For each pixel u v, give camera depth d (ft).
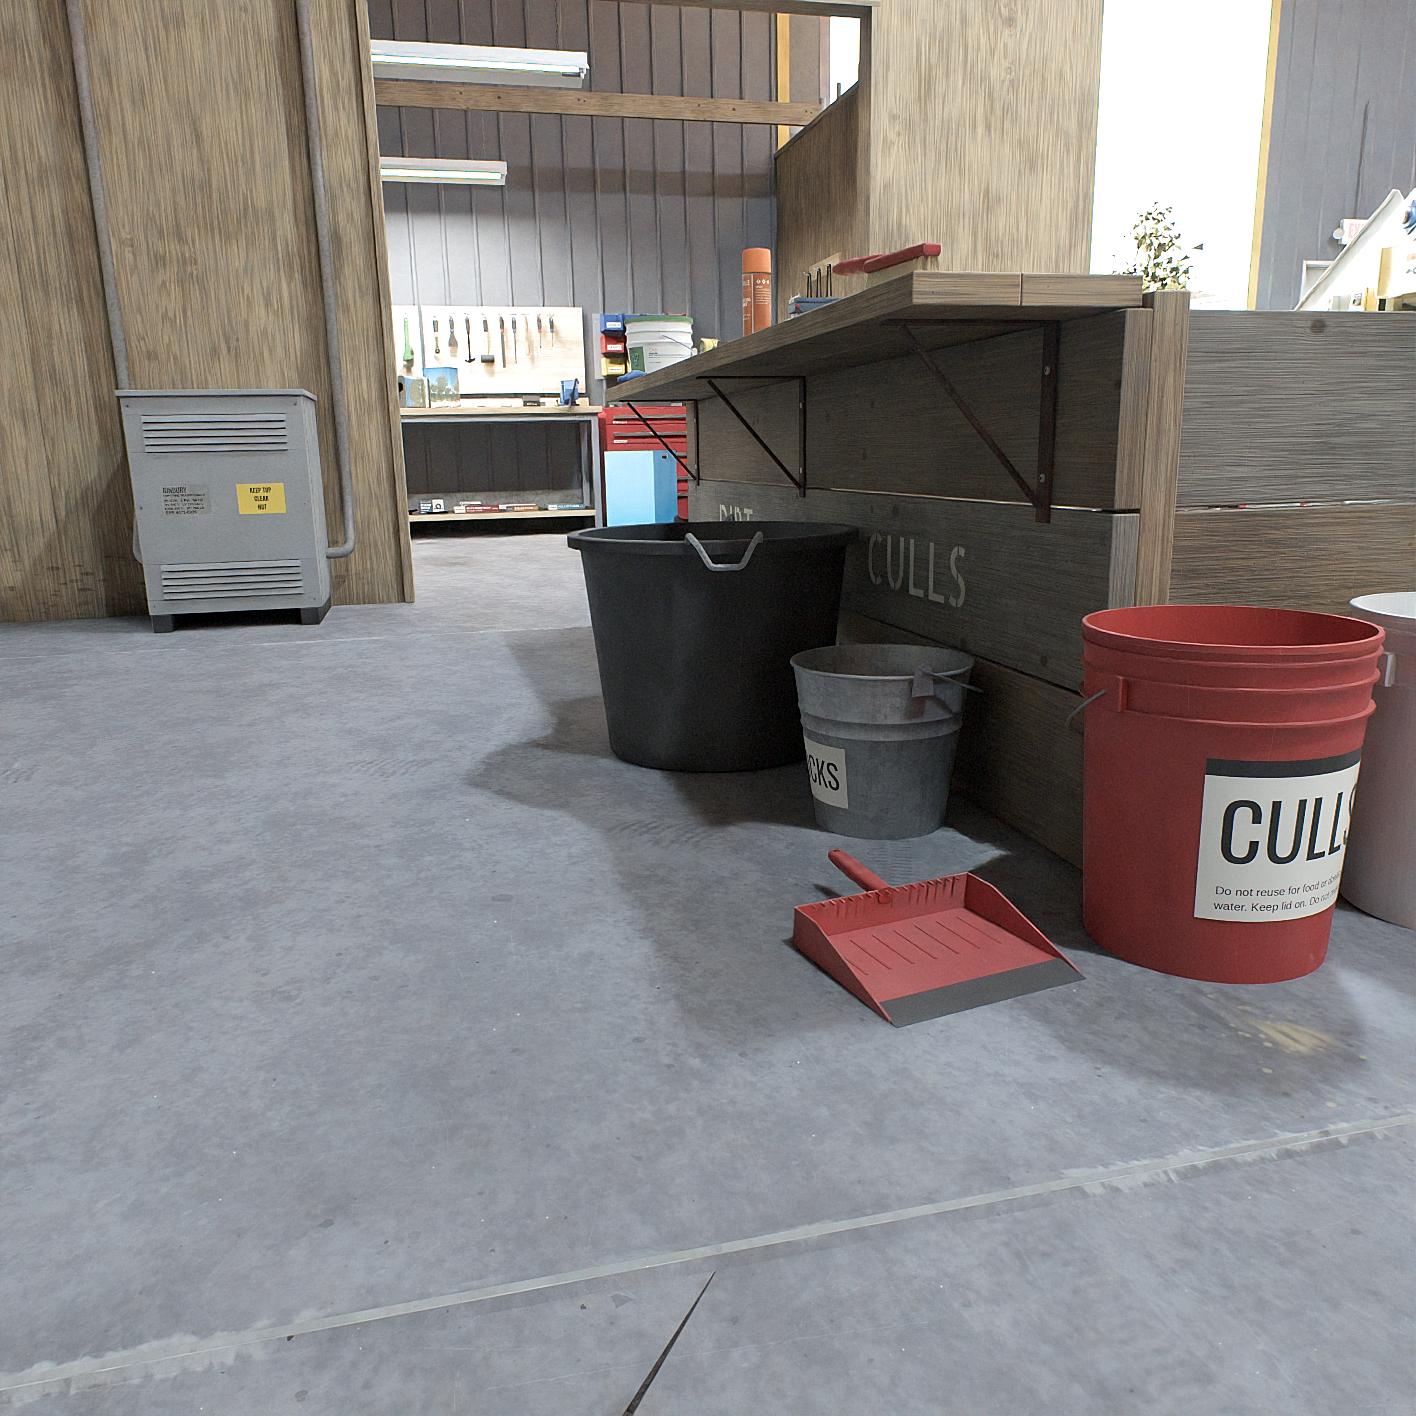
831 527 7.220
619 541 6.222
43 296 12.997
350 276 13.721
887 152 14.944
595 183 27.312
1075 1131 3.089
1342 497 4.741
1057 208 15.669
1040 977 3.954
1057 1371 2.297
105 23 12.575
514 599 14.771
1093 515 4.634
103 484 13.566
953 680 5.156
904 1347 2.369
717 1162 2.982
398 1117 3.217
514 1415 2.221
